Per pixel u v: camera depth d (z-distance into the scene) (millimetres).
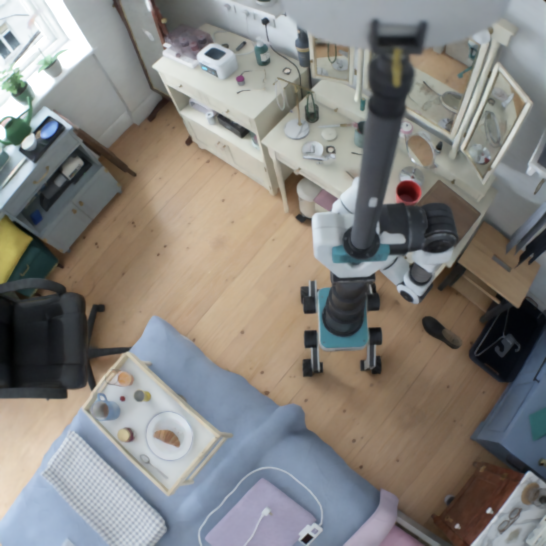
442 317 2267
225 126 2282
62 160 2131
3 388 1750
